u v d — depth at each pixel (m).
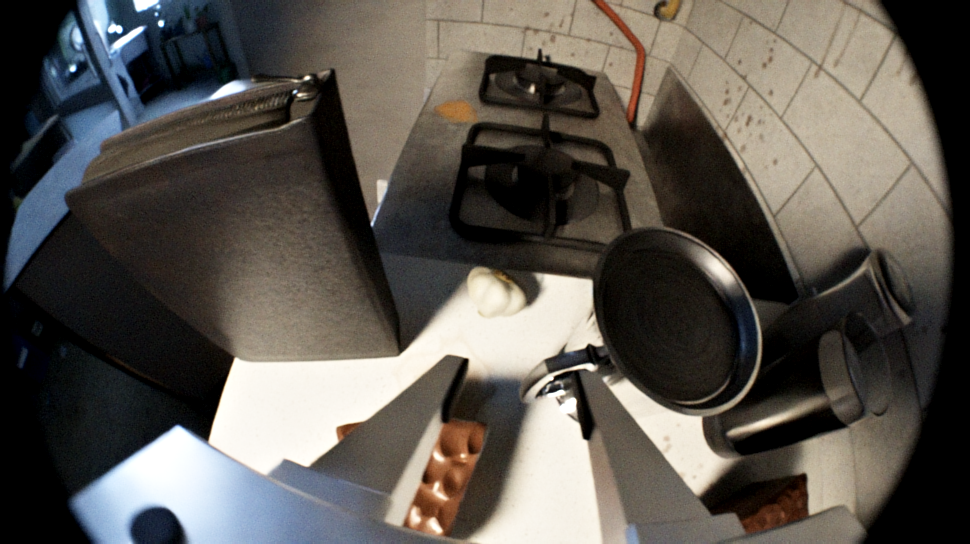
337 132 0.109
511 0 0.587
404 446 0.062
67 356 0.824
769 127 0.339
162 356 0.647
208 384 0.849
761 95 0.348
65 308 0.343
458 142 0.461
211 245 0.113
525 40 0.662
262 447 0.193
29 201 0.311
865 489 0.114
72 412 0.687
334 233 0.122
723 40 0.420
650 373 0.135
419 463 0.064
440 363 0.106
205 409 0.865
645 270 0.169
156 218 0.094
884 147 0.151
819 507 0.155
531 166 0.400
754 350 0.133
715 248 0.470
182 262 0.117
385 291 0.206
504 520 0.183
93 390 0.791
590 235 0.377
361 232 0.146
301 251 0.127
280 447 0.196
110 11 1.442
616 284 0.162
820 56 0.217
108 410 0.770
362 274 0.149
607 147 0.468
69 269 0.339
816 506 0.157
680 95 0.592
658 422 0.225
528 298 0.285
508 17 0.621
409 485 0.057
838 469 0.156
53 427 0.592
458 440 0.159
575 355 0.158
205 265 0.122
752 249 0.377
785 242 0.315
